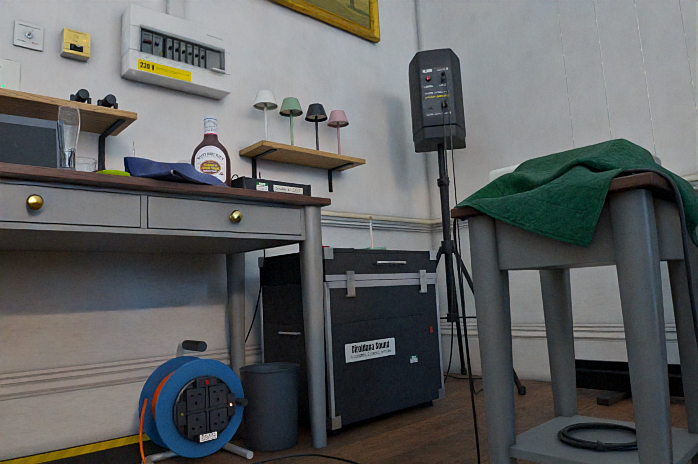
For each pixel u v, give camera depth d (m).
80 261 1.655
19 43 1.591
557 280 1.175
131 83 1.838
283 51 2.338
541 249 0.930
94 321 1.662
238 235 1.422
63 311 1.602
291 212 1.552
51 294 1.585
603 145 0.942
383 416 1.864
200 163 1.465
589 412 1.740
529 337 2.421
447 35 2.881
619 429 1.025
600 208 0.803
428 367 1.958
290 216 1.548
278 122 2.272
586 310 2.246
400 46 2.926
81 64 1.725
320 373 1.545
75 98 1.511
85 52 1.697
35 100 1.402
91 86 1.740
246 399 1.460
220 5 2.135
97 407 1.610
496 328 0.977
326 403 1.639
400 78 2.890
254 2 2.257
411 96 2.506
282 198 1.488
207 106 2.040
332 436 1.634
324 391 1.548
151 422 1.426
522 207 0.899
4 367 1.474
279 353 1.844
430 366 1.967
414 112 2.467
